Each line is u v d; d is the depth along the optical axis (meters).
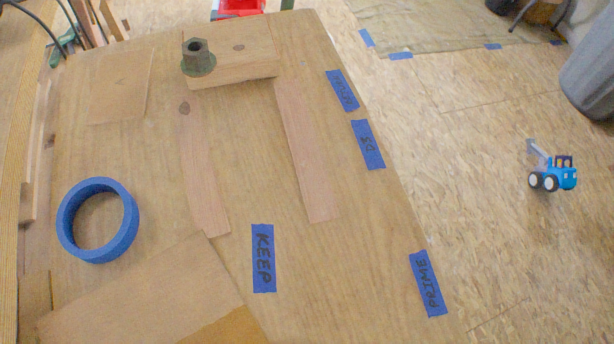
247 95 0.442
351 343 0.308
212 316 0.305
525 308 1.093
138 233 0.341
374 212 0.378
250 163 0.394
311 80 0.464
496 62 1.739
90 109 0.404
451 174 1.349
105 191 0.357
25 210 0.774
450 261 1.169
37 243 0.755
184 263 0.325
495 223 1.257
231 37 0.441
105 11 1.044
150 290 0.310
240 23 0.456
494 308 1.090
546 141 1.498
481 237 1.224
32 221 0.781
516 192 1.336
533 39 1.919
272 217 0.365
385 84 1.554
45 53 1.084
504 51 1.802
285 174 0.391
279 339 0.305
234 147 0.402
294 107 0.432
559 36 2.004
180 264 0.324
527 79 1.707
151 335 0.289
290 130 0.415
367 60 1.621
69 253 0.319
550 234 1.251
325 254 0.350
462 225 1.242
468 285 1.129
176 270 0.322
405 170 1.338
